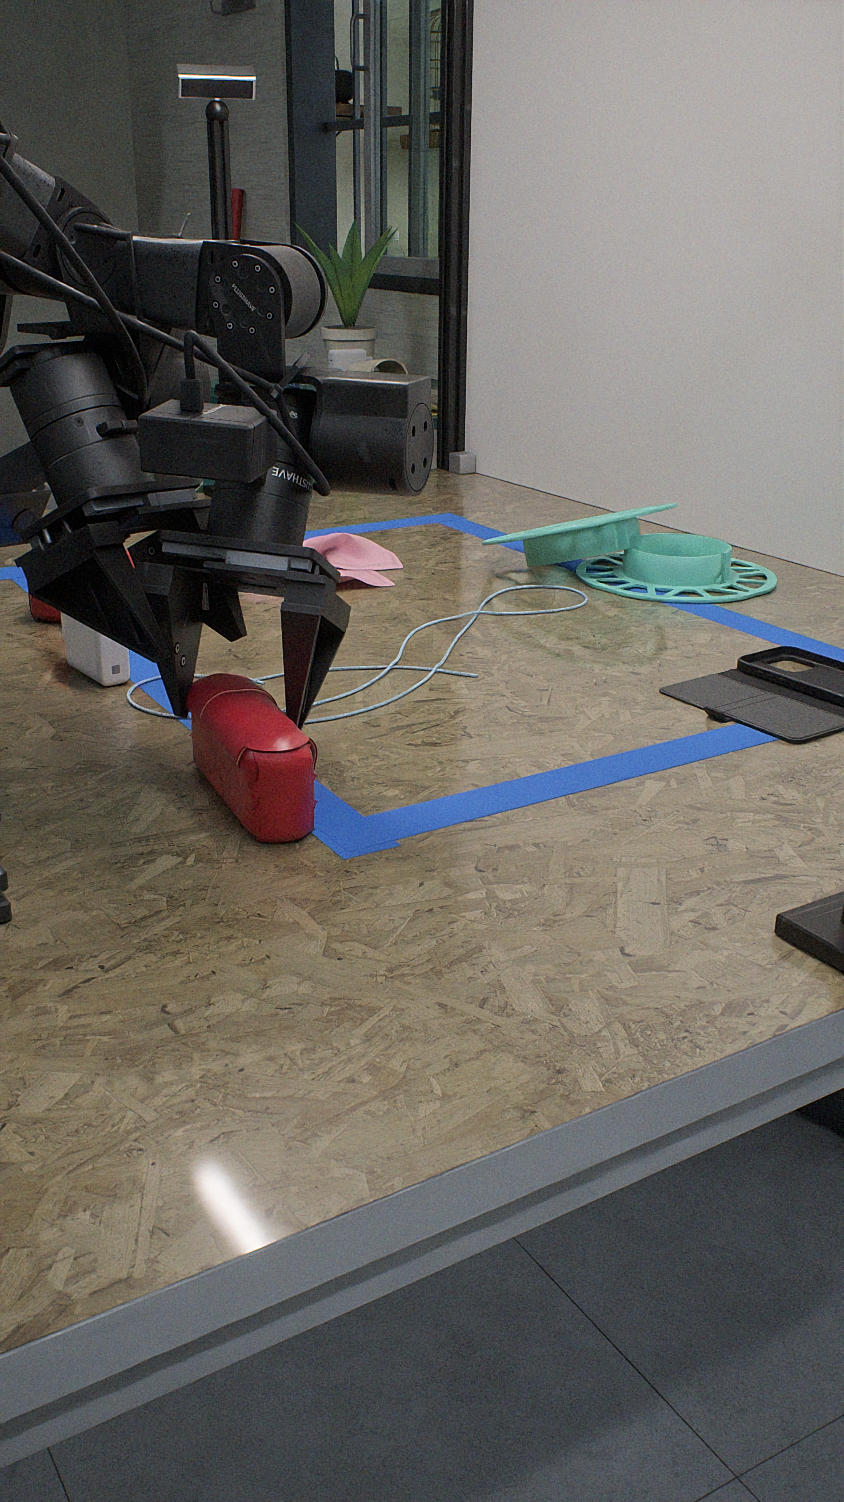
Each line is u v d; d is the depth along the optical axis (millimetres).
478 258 1833
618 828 835
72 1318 465
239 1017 638
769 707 1027
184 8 3279
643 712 1026
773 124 1371
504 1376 1520
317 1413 1471
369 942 703
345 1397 1491
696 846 812
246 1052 611
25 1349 455
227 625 893
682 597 1312
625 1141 593
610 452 1680
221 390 867
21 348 834
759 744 966
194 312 830
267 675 1099
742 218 1429
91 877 768
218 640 1186
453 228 1823
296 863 787
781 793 886
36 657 1138
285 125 2965
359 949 697
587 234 1639
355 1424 1458
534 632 1216
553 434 1769
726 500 1528
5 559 1447
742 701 1041
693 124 1462
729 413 1499
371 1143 553
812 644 1188
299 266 827
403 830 829
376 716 1013
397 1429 1453
